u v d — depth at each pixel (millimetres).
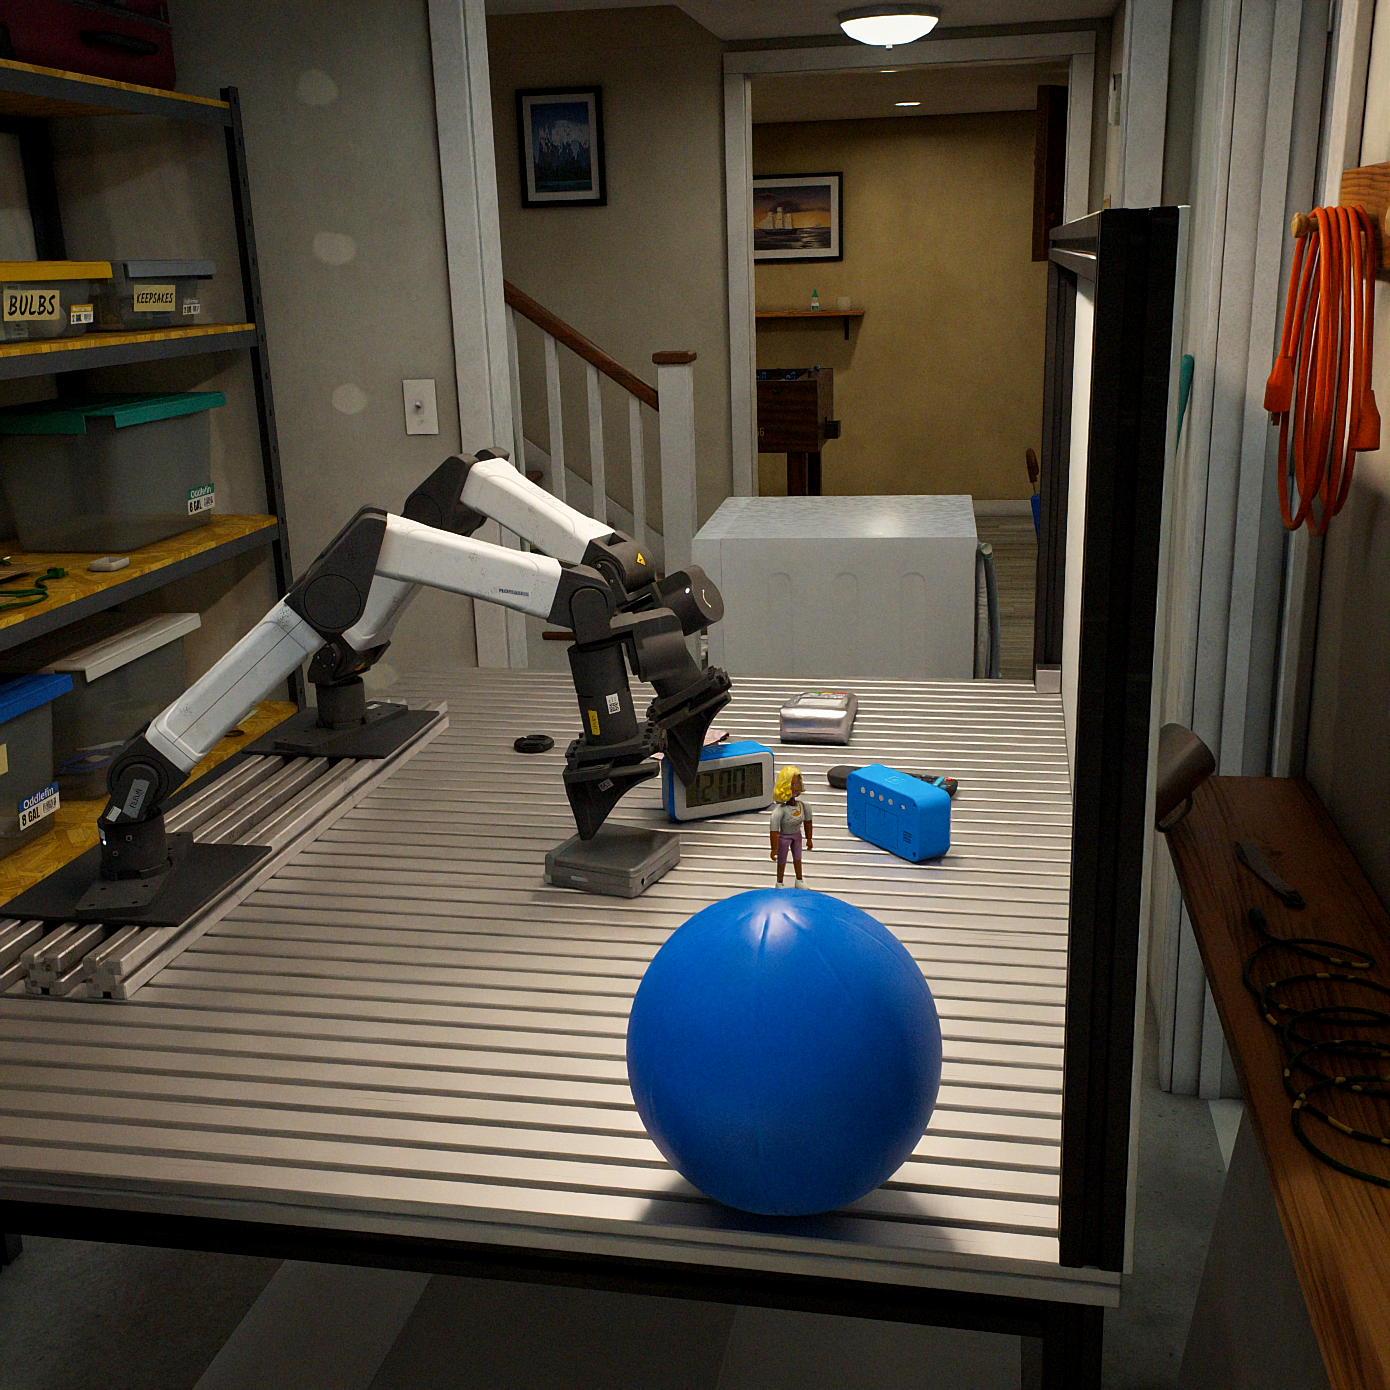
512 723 2222
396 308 3186
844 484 8869
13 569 2683
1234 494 2485
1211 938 1311
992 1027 1319
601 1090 1238
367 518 1483
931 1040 1021
